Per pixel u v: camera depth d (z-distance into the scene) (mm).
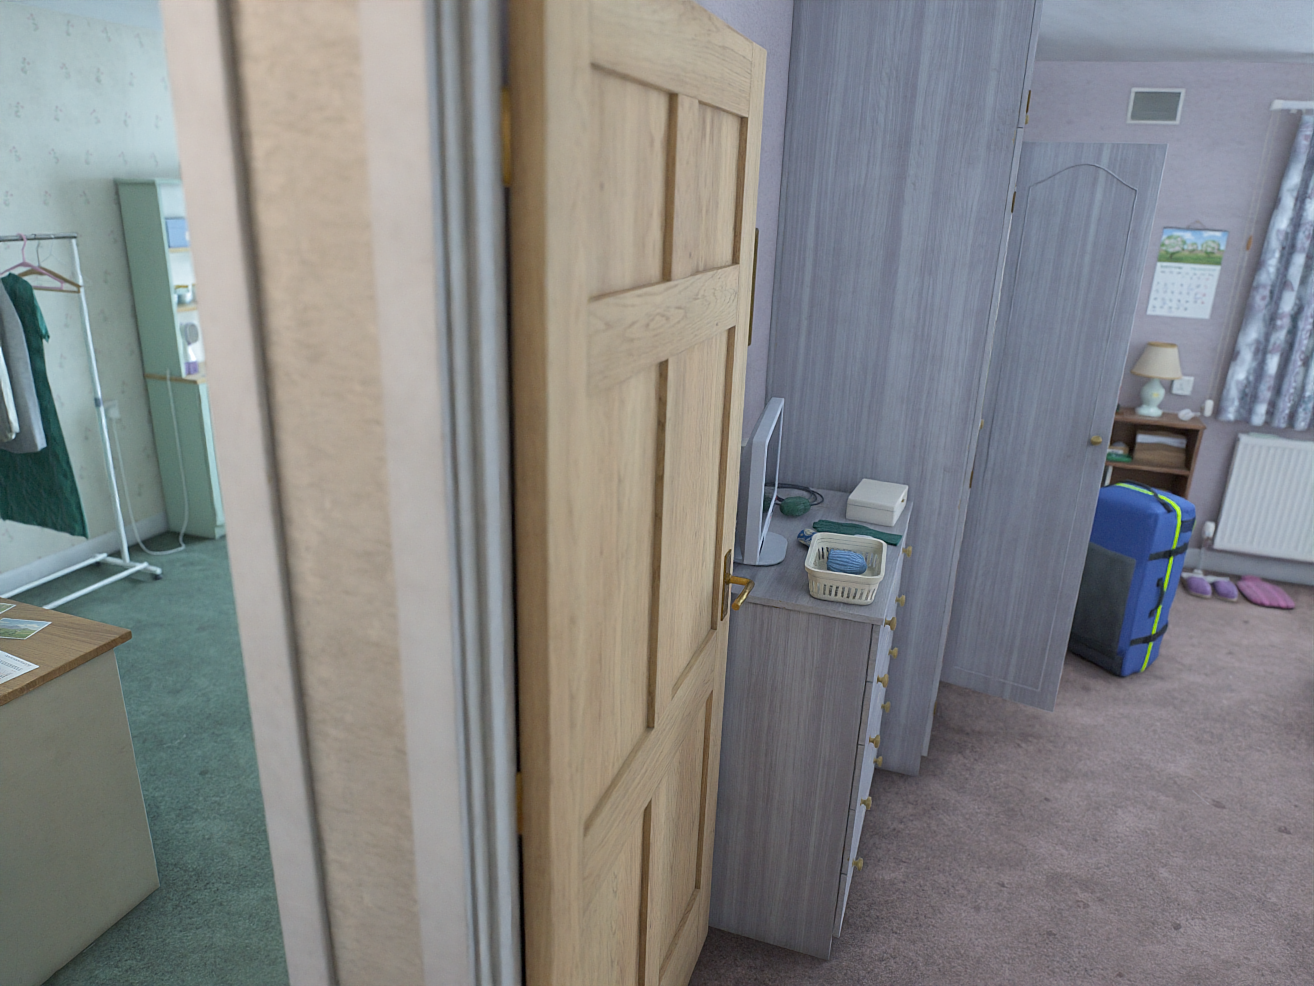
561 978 1235
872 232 2450
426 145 766
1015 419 2945
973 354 2458
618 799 1371
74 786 2049
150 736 2960
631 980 1653
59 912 2053
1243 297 4251
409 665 952
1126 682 3524
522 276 904
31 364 3446
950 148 2324
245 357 901
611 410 1153
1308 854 2599
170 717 3069
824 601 1935
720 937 2249
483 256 838
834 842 2080
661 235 1240
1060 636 3060
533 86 842
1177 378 4252
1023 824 2696
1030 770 2956
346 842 1097
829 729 1995
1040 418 2905
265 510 954
